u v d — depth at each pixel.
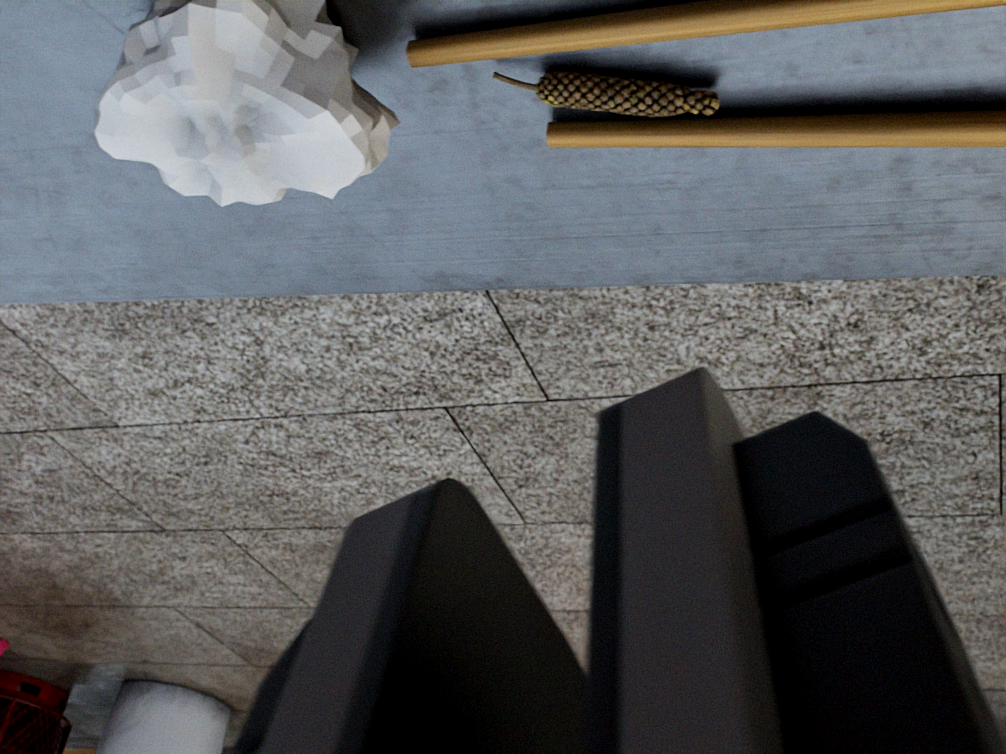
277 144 0.190
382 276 0.260
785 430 0.063
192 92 0.181
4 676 2.614
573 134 0.207
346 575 0.066
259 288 0.271
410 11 0.195
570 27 0.188
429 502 0.069
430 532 0.066
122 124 0.191
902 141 0.195
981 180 0.208
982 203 0.212
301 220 0.247
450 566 0.067
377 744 0.052
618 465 0.061
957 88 0.191
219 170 0.195
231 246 0.259
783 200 0.220
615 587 0.051
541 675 0.073
